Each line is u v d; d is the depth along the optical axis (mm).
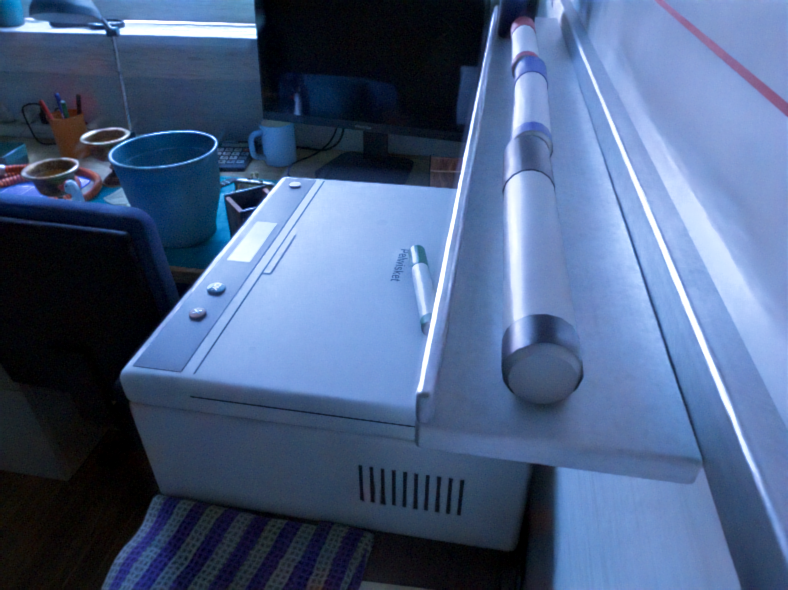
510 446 121
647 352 142
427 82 1167
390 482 463
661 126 200
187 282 999
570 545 322
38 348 1034
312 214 675
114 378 1038
